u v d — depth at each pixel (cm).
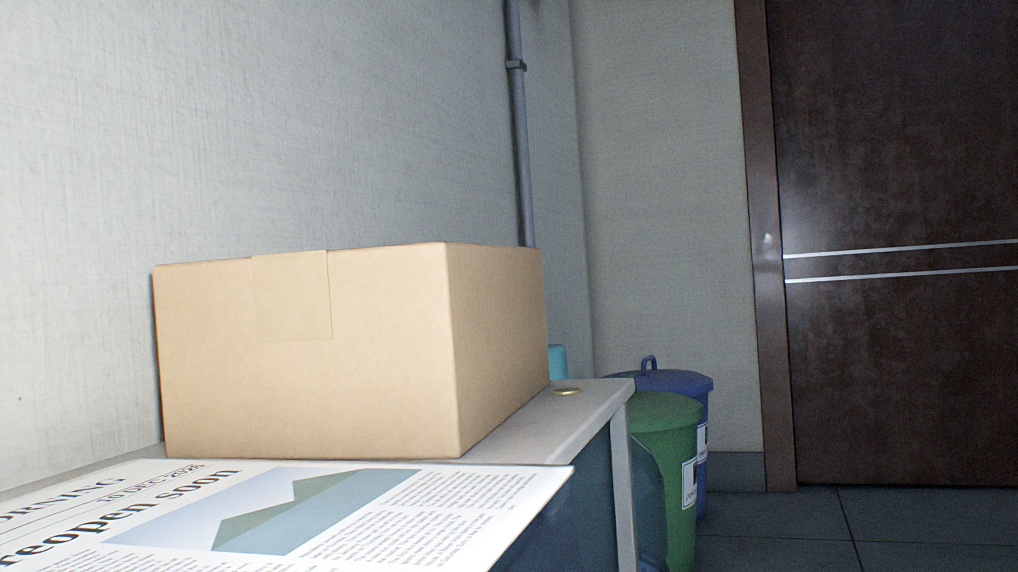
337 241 80.3
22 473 44.6
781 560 142.1
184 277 45.8
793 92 183.4
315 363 43.8
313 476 38.7
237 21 66.5
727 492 186.1
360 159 86.1
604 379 67.9
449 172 111.0
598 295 196.0
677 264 189.5
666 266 190.4
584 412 53.1
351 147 84.3
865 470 181.1
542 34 167.1
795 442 185.9
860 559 139.7
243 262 44.8
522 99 140.2
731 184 184.8
